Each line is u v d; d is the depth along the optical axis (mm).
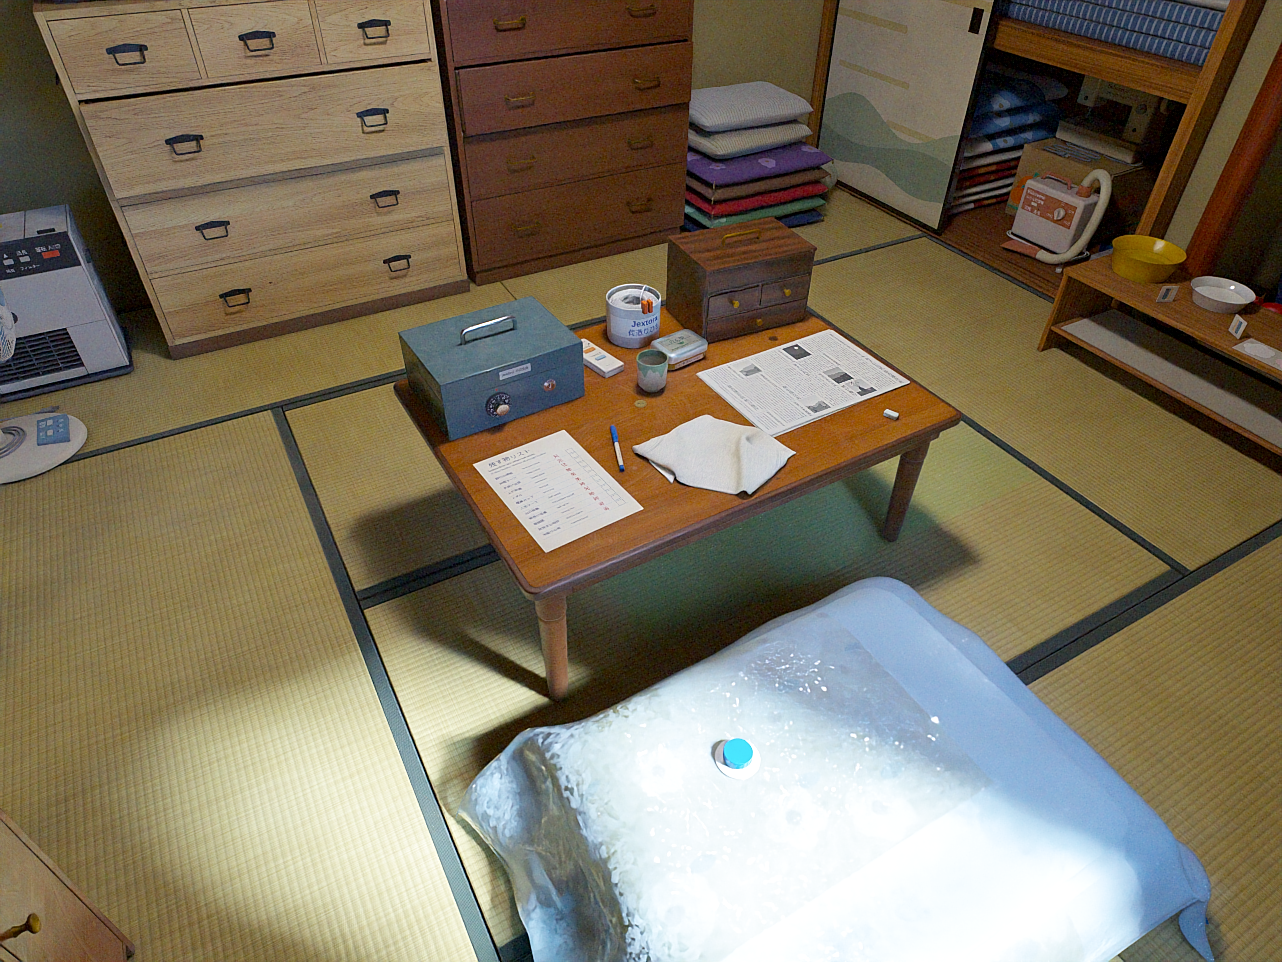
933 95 3355
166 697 1728
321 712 1706
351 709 1713
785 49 3735
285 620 1891
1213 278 2526
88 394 2569
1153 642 1878
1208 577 2038
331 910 1407
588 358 1971
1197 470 2359
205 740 1652
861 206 3813
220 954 1351
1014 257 3390
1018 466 2361
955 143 3334
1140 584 2015
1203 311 2446
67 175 2675
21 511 2157
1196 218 2706
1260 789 1602
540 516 1575
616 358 2011
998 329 2961
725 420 1822
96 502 2188
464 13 2566
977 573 2036
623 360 2005
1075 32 2939
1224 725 1712
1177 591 1999
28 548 2054
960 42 3168
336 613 1909
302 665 1796
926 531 2149
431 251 2957
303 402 2552
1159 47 2711
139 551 2052
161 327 2648
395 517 2161
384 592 1969
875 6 3470
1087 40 2878
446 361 1724
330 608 1920
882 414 1848
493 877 1454
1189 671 1817
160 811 1537
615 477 1667
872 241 3520
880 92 3592
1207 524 2185
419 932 1382
